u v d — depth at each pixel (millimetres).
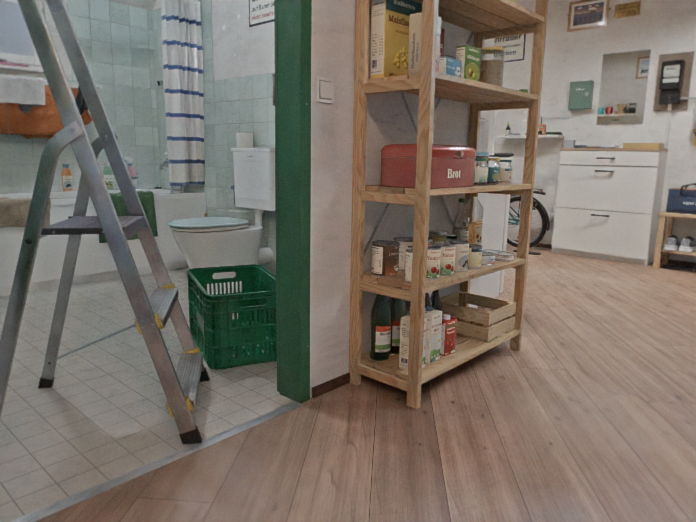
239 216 3776
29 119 3520
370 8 1834
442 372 1921
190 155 3881
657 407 1862
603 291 3516
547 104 5043
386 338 1968
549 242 5198
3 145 3598
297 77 1656
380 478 1425
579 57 4797
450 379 2073
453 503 1326
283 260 1812
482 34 2313
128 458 1496
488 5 1917
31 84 3267
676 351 2419
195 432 1569
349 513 1282
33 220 1397
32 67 3708
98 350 2309
